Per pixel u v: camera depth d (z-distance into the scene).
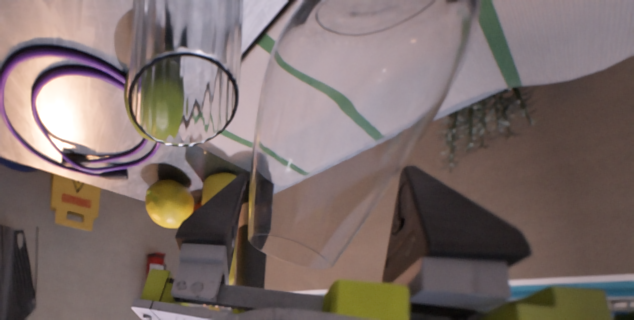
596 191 0.666
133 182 0.423
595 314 0.073
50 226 1.690
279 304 0.110
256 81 0.228
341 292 0.091
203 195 0.399
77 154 0.354
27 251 1.617
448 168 0.895
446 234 0.090
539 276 0.735
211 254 0.120
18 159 0.372
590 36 0.161
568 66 0.179
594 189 0.668
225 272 0.131
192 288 0.121
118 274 1.962
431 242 0.090
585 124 0.681
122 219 1.960
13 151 0.354
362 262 1.109
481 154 0.832
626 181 0.633
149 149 0.336
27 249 1.617
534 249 0.743
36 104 0.270
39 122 0.290
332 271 1.212
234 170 0.375
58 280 1.732
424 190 0.106
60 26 0.194
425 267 0.091
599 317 0.073
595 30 0.158
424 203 0.102
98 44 0.206
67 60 0.221
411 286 0.096
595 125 0.669
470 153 0.853
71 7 0.182
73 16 0.187
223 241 0.117
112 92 0.251
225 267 0.128
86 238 1.820
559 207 0.711
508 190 0.785
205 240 0.120
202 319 0.119
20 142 0.326
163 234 2.164
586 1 0.147
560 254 0.707
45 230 1.675
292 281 1.385
